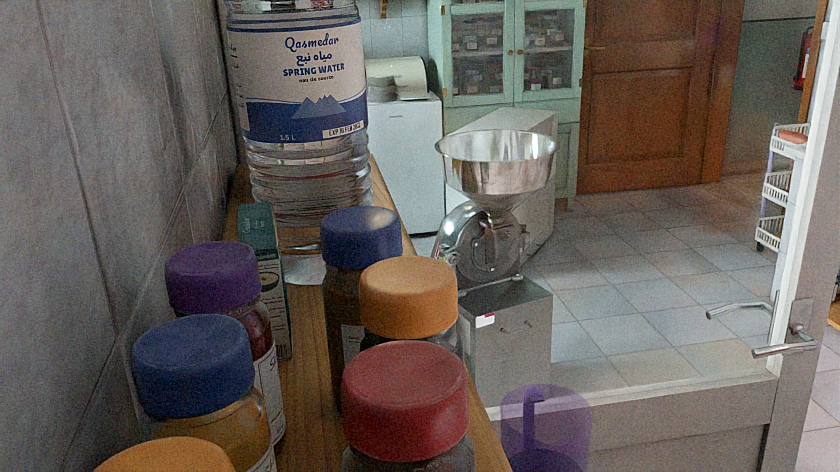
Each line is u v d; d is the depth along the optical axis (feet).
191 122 1.738
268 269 1.253
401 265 0.911
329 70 1.445
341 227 1.044
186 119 1.667
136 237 1.081
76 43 0.886
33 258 0.680
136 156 1.136
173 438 0.607
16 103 0.679
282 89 1.435
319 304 1.543
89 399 0.797
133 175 1.103
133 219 1.074
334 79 1.458
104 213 0.927
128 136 1.097
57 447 0.690
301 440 1.115
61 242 0.760
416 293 0.834
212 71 2.283
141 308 1.068
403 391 0.652
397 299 0.832
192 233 1.593
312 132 1.475
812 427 8.290
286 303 1.284
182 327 0.790
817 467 7.668
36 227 0.696
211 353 0.736
